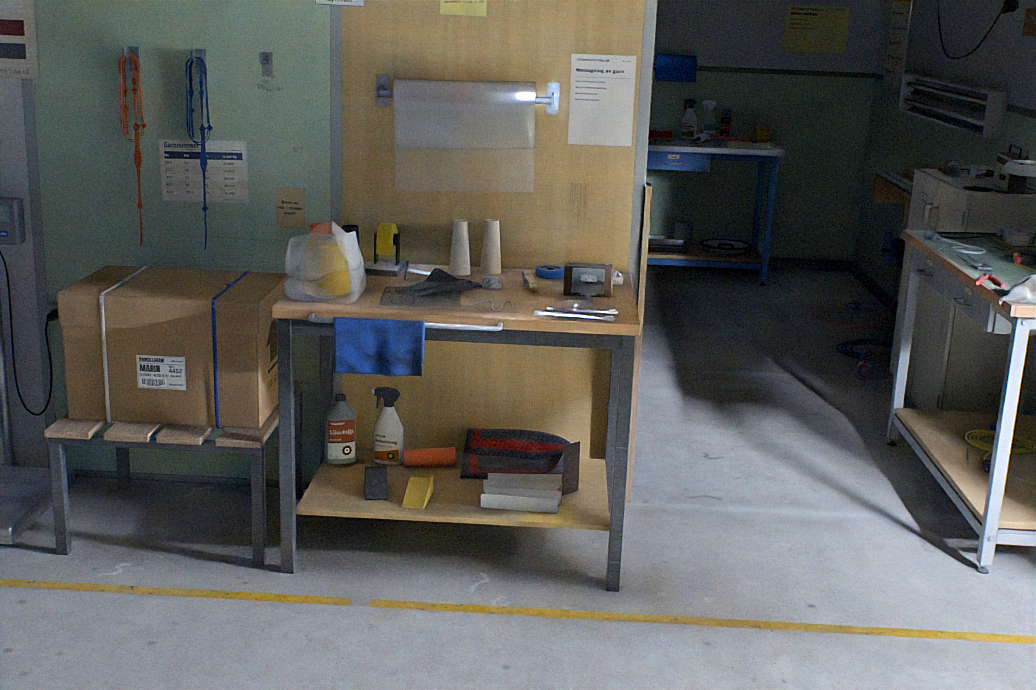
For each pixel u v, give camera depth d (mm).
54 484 3803
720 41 8214
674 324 6991
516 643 3448
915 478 4802
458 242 4030
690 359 6307
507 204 4149
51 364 4242
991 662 3448
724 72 8267
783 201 8484
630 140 4069
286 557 3790
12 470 4314
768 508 4454
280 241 4218
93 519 4137
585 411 4337
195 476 4467
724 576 3906
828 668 3382
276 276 4048
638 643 3474
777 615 3668
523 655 3386
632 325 3522
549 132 4078
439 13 3989
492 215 4161
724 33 8199
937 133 6763
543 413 4345
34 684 3151
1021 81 5539
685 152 7860
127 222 4223
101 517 4155
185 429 3791
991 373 5157
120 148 4155
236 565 3848
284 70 4060
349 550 3983
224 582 3734
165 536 4031
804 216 8506
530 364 4298
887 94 7875
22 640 3359
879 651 3484
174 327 3733
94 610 3536
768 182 8453
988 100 5699
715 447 5054
